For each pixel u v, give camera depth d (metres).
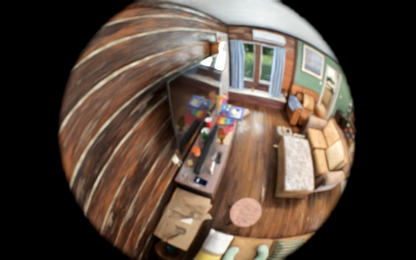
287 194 1.187
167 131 1.057
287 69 2.323
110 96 0.443
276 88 2.757
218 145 1.542
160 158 1.014
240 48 2.453
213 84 1.424
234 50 2.557
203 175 1.257
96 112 0.373
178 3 0.492
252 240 0.749
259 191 1.549
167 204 1.209
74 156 0.231
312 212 0.893
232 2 0.528
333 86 3.095
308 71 1.943
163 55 0.738
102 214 0.329
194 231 0.898
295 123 2.381
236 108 1.966
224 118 1.871
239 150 2.172
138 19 0.334
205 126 1.822
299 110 2.086
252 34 2.047
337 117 1.889
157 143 0.941
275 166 1.812
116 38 0.299
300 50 1.664
